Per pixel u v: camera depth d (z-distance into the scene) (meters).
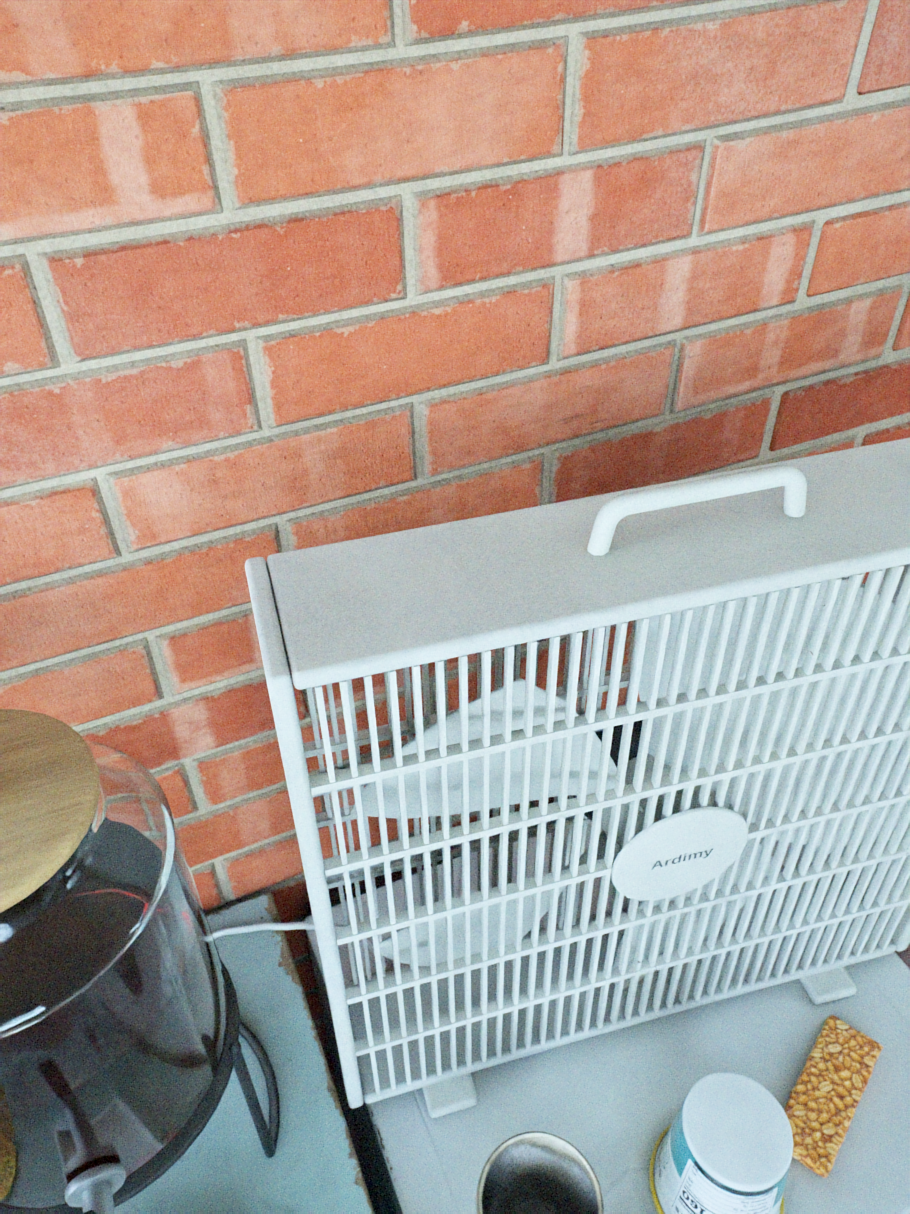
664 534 0.562
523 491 0.770
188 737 0.784
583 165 0.626
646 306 0.709
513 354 0.687
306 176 0.559
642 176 0.645
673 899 0.801
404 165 0.577
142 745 0.770
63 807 0.505
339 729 0.852
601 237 0.660
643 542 0.557
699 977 0.835
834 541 0.555
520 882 0.661
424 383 0.672
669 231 0.679
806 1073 0.820
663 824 0.655
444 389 0.686
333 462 0.681
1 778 0.517
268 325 0.605
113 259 0.544
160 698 0.750
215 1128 0.789
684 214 0.676
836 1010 0.873
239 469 0.655
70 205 0.520
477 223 0.618
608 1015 0.845
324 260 0.592
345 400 0.655
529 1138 0.718
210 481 0.651
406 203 0.595
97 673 0.710
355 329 0.627
